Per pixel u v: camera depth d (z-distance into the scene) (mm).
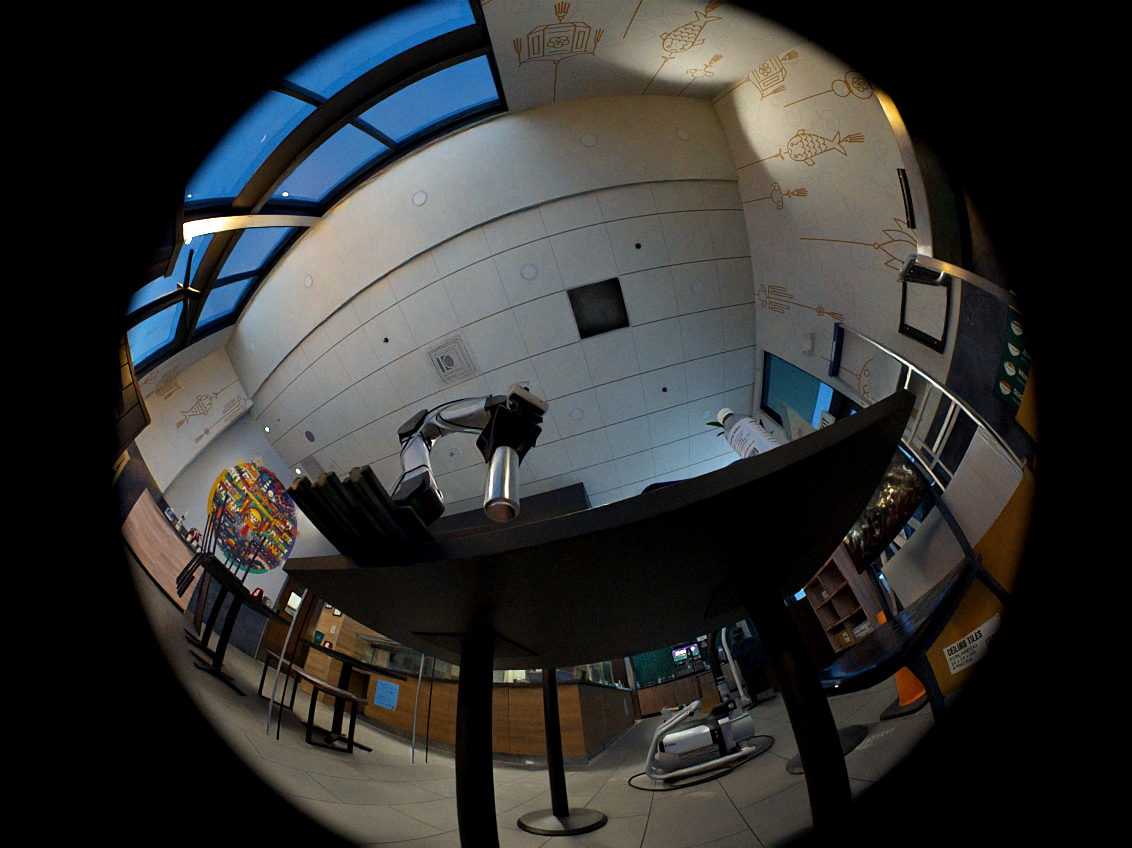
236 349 1945
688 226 2215
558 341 2898
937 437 752
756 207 1836
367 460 3527
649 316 2807
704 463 4182
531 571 273
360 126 664
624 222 2197
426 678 1917
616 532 244
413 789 344
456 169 1644
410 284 2310
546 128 1485
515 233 2186
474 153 1568
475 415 670
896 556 393
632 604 364
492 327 2727
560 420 3478
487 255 2281
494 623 376
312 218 1375
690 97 1151
